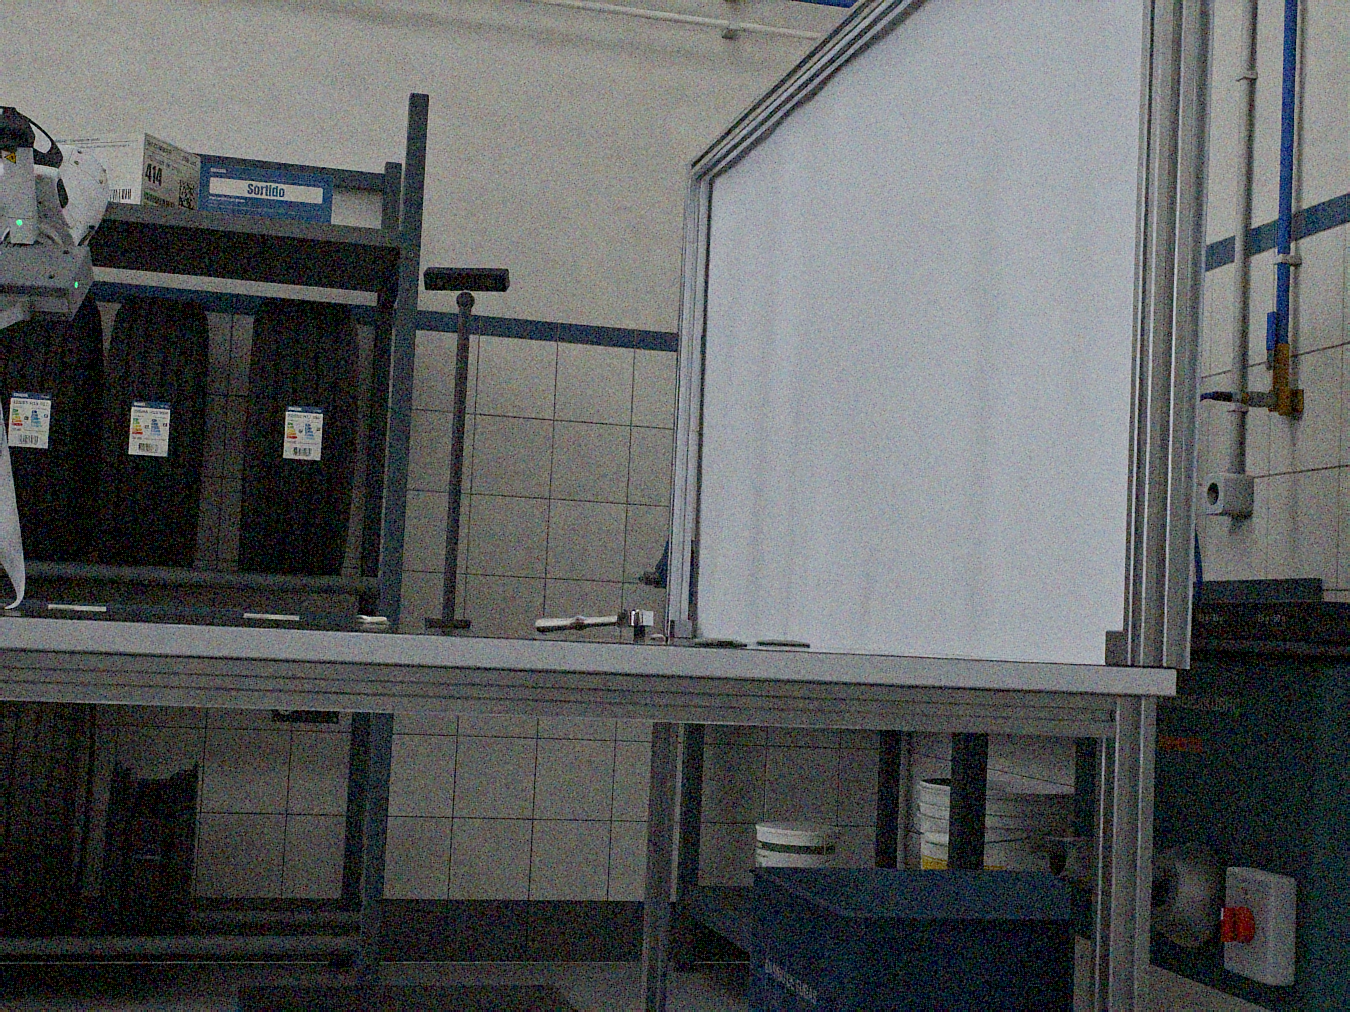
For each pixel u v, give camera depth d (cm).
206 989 391.4
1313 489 294.8
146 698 114.6
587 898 444.2
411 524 438.5
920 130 192.1
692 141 461.5
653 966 264.0
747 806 455.6
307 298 435.2
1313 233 299.7
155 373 364.6
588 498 449.7
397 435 373.5
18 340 360.7
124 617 143.5
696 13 463.6
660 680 123.1
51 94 423.1
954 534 178.3
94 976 399.9
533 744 443.0
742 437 251.2
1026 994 220.5
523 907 440.2
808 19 471.2
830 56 213.2
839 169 215.7
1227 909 169.3
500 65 450.1
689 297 272.2
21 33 422.2
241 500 420.3
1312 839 165.9
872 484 199.5
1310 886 165.7
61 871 357.3
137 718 420.3
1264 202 314.4
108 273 424.1
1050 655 154.5
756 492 245.0
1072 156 157.6
